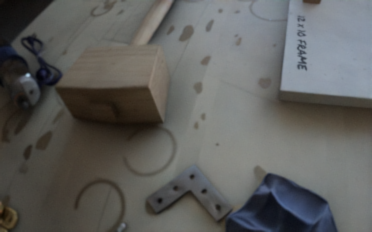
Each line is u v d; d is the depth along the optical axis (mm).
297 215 209
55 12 456
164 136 274
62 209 199
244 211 219
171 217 215
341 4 445
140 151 259
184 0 469
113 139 265
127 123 273
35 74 295
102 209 208
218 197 229
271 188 225
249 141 278
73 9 460
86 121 277
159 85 275
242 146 273
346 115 307
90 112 259
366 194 241
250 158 264
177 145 268
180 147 267
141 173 242
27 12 2104
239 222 203
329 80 319
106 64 262
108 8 455
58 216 192
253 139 280
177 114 296
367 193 241
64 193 211
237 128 288
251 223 203
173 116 293
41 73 300
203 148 269
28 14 2071
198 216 219
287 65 333
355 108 314
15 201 189
